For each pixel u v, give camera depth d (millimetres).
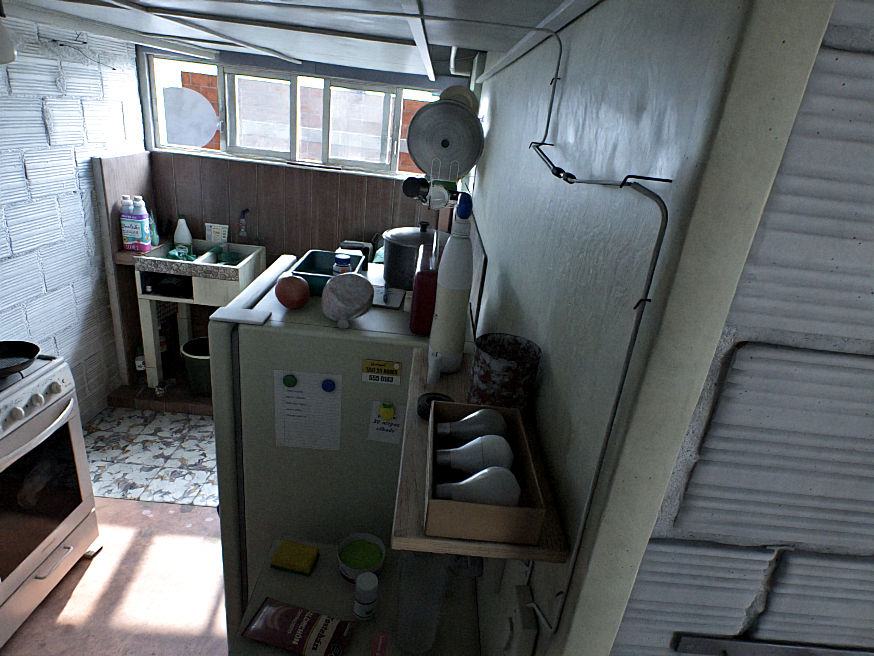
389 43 1460
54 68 2420
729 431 475
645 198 488
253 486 1283
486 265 1787
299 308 1238
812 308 429
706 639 569
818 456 486
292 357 1148
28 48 2266
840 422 471
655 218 461
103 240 2891
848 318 434
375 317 1240
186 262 2936
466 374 955
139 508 2425
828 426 473
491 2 831
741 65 357
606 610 555
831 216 401
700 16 415
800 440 478
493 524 576
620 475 488
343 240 3391
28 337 2463
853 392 460
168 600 2015
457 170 2286
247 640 1031
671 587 547
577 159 745
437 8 931
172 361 3574
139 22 1846
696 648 574
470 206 849
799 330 436
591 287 620
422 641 1071
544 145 979
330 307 1164
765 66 357
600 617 559
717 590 549
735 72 359
